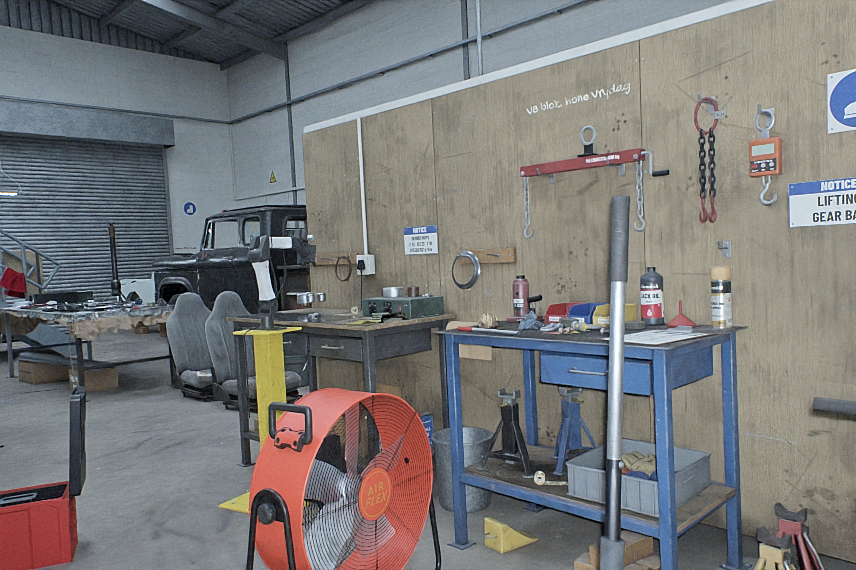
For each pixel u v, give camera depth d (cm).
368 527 236.8
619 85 278.1
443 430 334.6
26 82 1264.4
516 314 298.5
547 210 307.6
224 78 1535.7
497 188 327.2
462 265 347.1
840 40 222.7
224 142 1535.9
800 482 240.9
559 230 303.8
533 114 309.2
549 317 285.5
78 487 285.0
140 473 400.3
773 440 246.1
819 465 236.2
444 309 358.6
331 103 1278.9
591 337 237.2
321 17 1255.7
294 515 198.5
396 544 243.9
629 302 282.1
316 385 439.0
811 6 227.8
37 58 1276.8
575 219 297.5
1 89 1237.1
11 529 277.4
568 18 904.9
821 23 226.1
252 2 1230.7
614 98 280.2
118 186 1369.9
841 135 224.2
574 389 282.2
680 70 260.0
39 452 459.3
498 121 323.8
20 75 1257.8
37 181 1269.3
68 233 1305.8
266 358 334.3
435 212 358.0
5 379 781.7
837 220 226.6
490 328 277.6
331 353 335.6
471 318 345.4
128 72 1390.0
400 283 381.7
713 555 261.9
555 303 308.3
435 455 321.6
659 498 214.7
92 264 1335.6
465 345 327.7
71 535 289.0
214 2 1241.1
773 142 232.2
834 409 135.1
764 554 211.7
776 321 242.3
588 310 289.6
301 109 1348.5
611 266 139.8
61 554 283.8
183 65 1469.7
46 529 281.6
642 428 282.3
